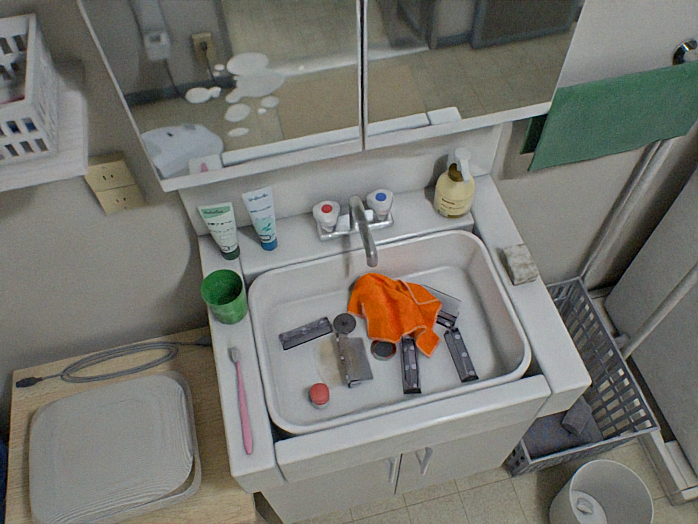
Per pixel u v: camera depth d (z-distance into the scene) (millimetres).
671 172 1449
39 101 687
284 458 939
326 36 710
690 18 1041
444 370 1142
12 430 1320
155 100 725
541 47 809
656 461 1656
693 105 1105
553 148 1107
